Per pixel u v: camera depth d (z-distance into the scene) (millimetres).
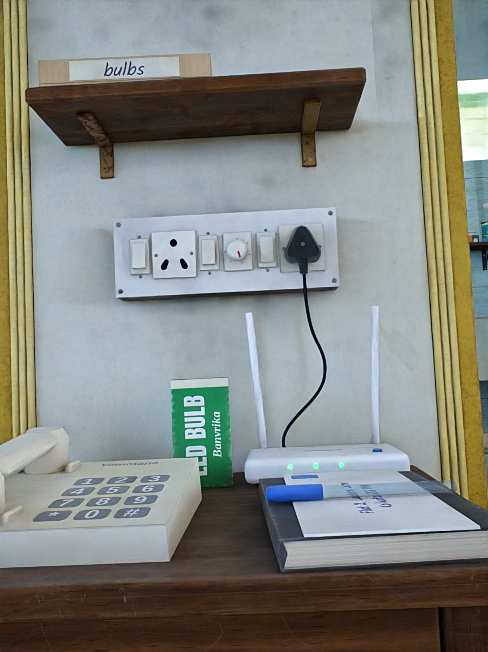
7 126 821
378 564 377
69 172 818
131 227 770
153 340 800
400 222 799
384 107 810
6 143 824
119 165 817
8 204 814
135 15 830
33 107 699
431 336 788
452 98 807
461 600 365
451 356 783
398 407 783
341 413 785
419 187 801
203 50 823
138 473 556
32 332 804
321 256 755
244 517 523
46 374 802
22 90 823
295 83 677
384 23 817
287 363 792
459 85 3559
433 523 387
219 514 538
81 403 797
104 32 830
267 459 651
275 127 789
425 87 807
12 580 385
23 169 816
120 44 828
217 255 760
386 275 795
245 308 798
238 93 688
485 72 3505
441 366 780
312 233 757
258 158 811
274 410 788
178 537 453
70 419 796
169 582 372
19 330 802
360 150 807
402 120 808
